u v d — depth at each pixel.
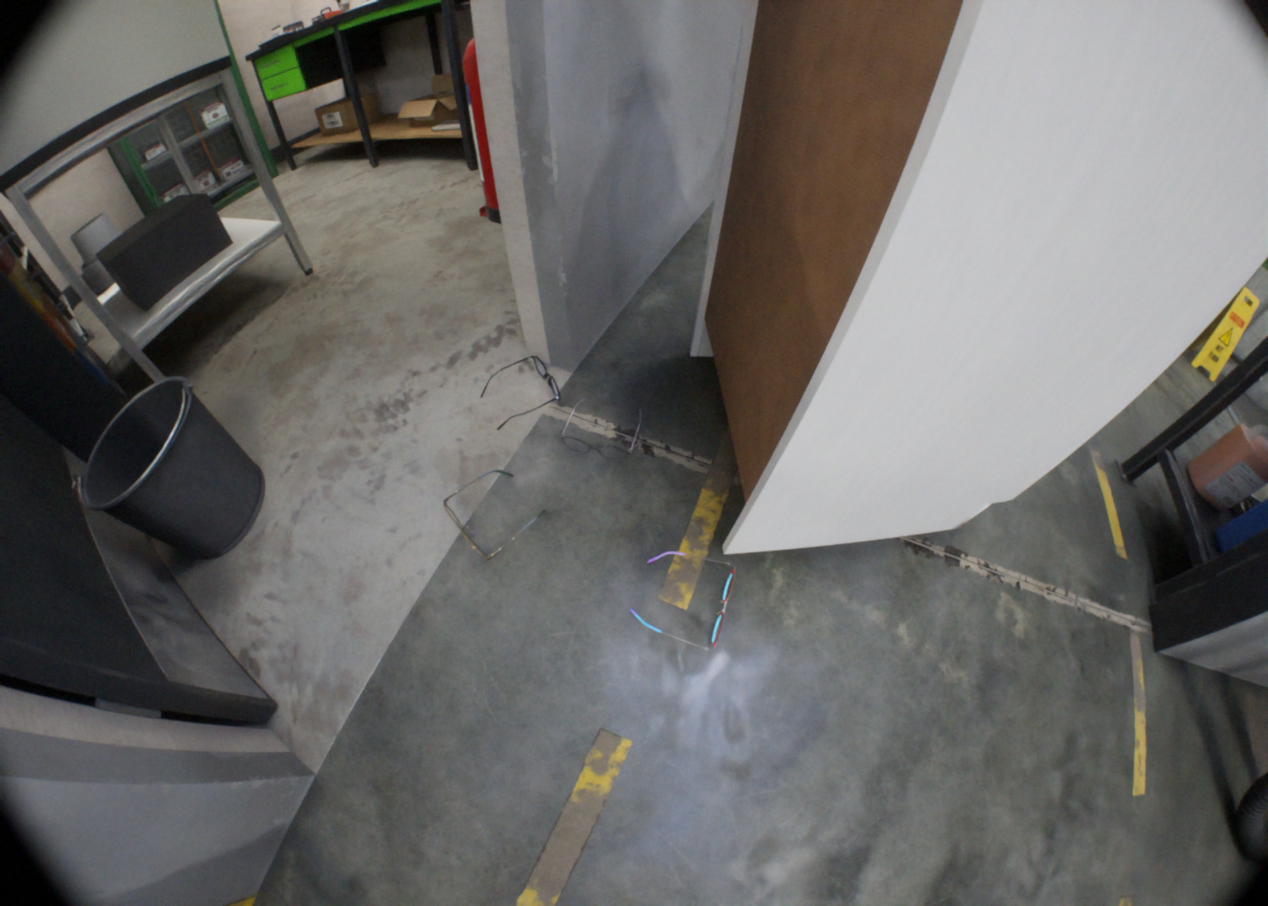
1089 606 0.612
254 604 0.541
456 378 0.876
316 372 0.873
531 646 0.572
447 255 1.194
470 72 0.536
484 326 0.984
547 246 0.658
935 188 0.192
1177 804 0.311
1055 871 0.318
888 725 0.512
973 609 0.621
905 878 0.366
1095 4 0.081
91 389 0.525
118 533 0.440
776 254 0.451
